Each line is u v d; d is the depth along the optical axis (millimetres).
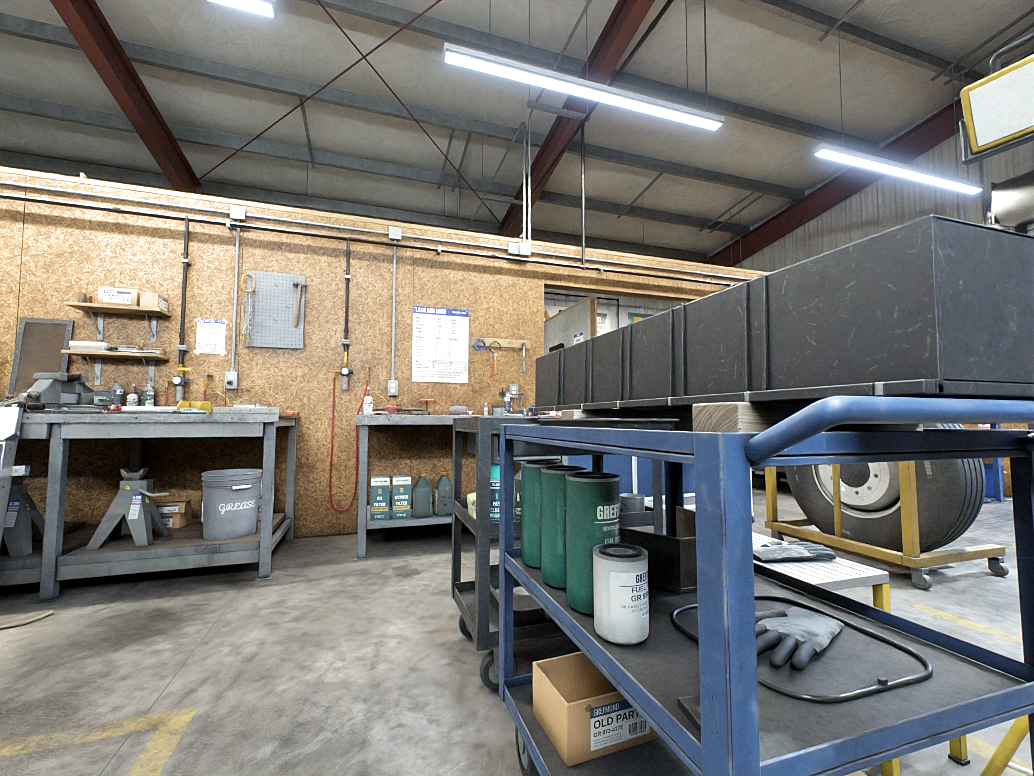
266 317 3287
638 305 9289
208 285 3199
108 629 1873
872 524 2751
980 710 563
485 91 5356
